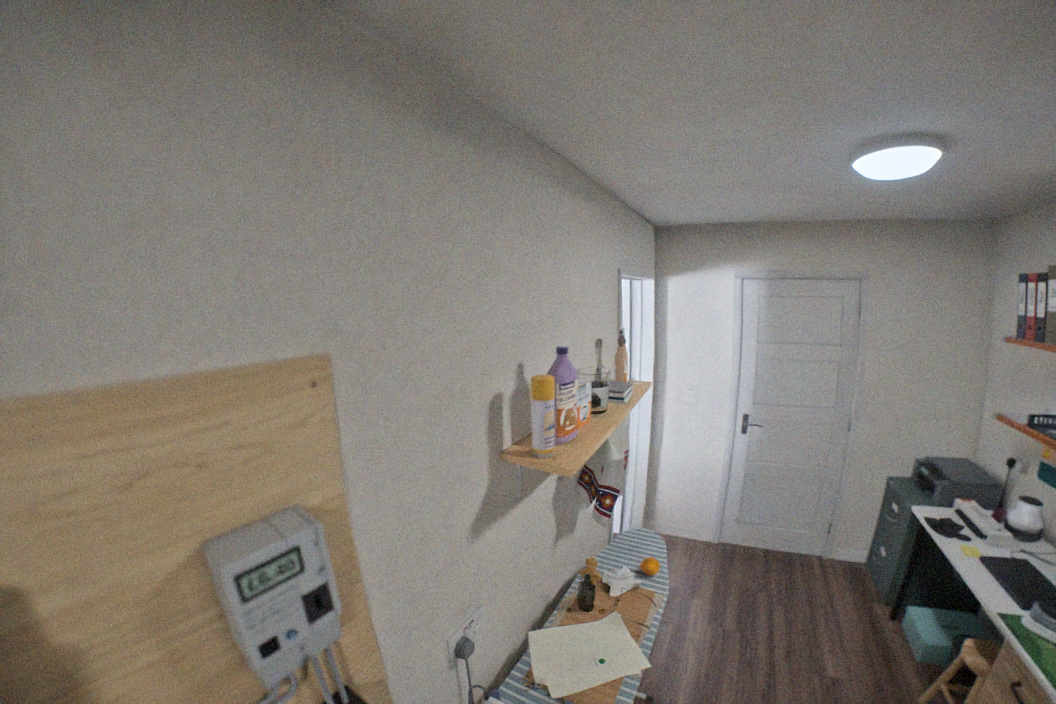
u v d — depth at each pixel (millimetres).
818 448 2071
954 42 390
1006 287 1356
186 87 311
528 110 864
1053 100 431
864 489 1888
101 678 199
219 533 340
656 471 2645
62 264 228
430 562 676
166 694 245
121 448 263
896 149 790
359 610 503
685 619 1726
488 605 853
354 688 467
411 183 643
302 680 393
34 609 171
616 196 1741
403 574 611
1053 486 927
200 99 327
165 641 260
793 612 1609
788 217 2007
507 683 771
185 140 321
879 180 1148
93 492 234
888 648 1198
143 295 296
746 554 2209
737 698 1180
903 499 1546
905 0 346
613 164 1273
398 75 593
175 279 326
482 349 842
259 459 397
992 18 317
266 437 408
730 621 1651
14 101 177
